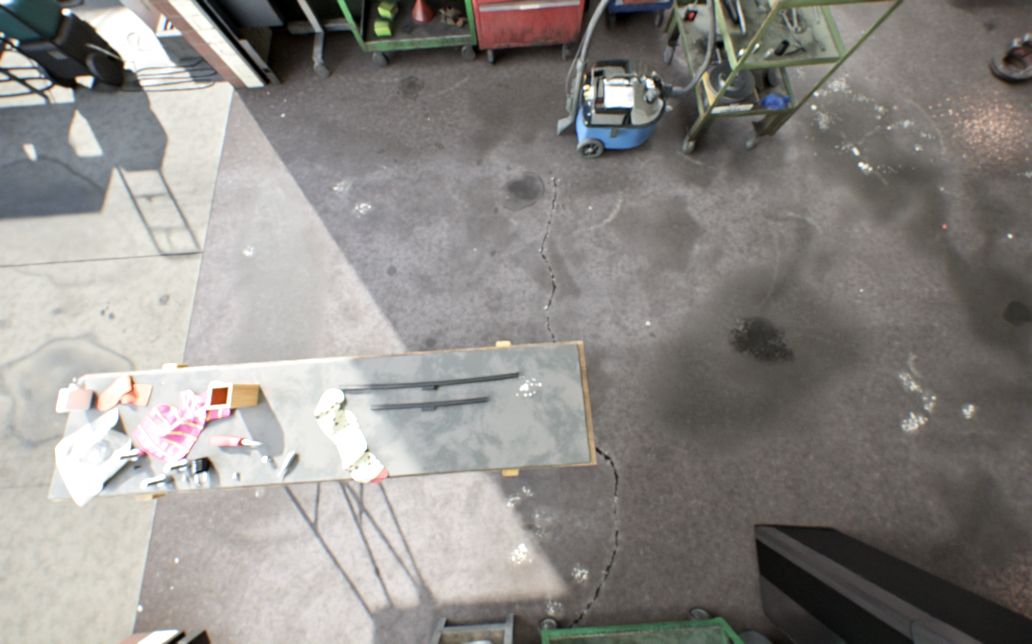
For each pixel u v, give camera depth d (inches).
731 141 83.66
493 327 73.04
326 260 77.74
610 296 74.27
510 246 77.73
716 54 75.66
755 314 72.64
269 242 79.17
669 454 66.01
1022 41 84.19
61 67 85.45
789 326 71.85
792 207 78.82
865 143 82.77
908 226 77.07
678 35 83.96
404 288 75.67
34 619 61.16
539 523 63.45
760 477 64.68
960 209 77.87
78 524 64.93
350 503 64.93
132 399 41.28
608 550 62.13
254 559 62.87
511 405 40.59
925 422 66.57
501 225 79.11
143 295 76.45
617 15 94.73
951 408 67.13
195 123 88.19
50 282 77.69
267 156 85.19
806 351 70.47
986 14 92.24
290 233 79.65
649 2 86.63
